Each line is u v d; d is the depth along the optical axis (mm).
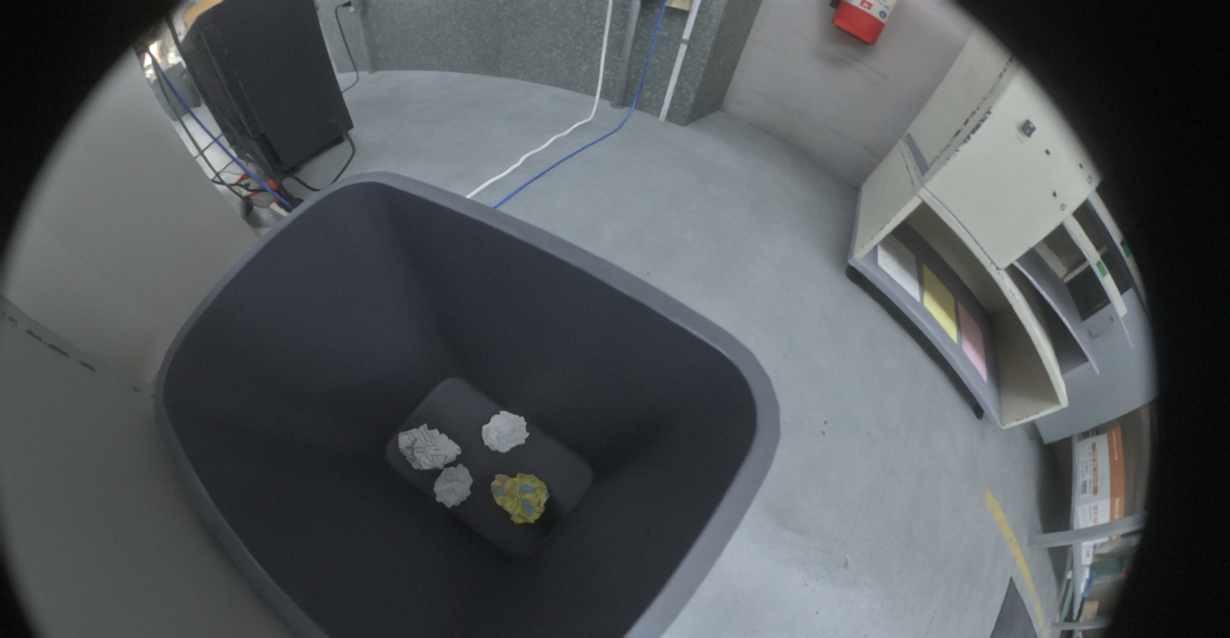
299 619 92
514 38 611
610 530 217
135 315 227
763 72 574
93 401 65
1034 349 343
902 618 366
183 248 254
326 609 107
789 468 442
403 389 380
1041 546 333
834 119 577
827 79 465
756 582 391
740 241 568
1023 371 381
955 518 428
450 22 577
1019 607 326
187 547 83
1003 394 445
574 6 443
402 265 241
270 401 215
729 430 149
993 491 452
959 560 399
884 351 525
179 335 123
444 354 385
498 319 237
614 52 567
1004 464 479
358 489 262
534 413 388
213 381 157
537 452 424
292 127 465
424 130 648
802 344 507
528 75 750
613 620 119
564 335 204
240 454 155
